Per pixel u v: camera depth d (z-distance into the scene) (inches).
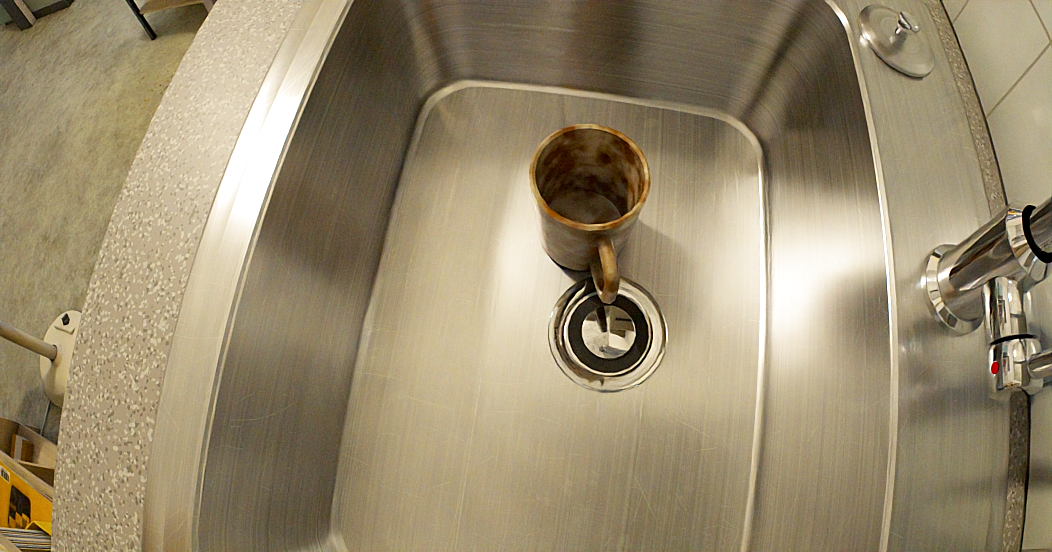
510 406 16.55
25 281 47.83
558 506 15.62
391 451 16.05
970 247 9.11
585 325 17.23
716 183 18.98
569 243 15.72
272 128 11.72
